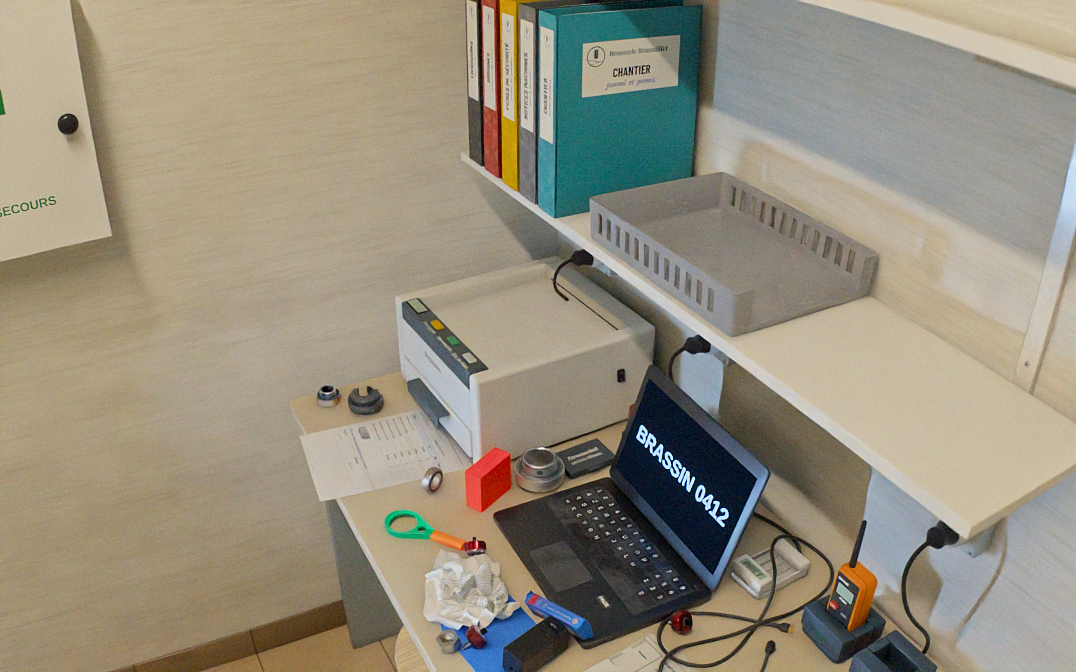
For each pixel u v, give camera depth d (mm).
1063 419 971
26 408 1641
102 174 1528
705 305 1158
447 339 1677
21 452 1673
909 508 1270
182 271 1683
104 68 1448
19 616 1825
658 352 1802
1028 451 922
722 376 1626
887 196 1178
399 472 1665
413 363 1827
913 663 1201
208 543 1984
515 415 1639
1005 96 969
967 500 857
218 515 1964
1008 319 1043
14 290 1535
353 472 1663
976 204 1048
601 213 1333
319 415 1818
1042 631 1076
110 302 1638
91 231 1439
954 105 1039
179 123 1556
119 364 1700
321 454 1708
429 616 1348
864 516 1363
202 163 1610
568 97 1360
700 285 1246
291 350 1872
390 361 2001
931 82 1062
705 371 1671
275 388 1894
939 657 1265
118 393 1725
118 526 1853
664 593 1385
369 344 1956
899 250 1183
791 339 1130
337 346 1921
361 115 1716
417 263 1923
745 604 1379
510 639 1322
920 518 1253
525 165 1494
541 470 1599
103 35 1422
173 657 2072
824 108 1242
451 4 1697
